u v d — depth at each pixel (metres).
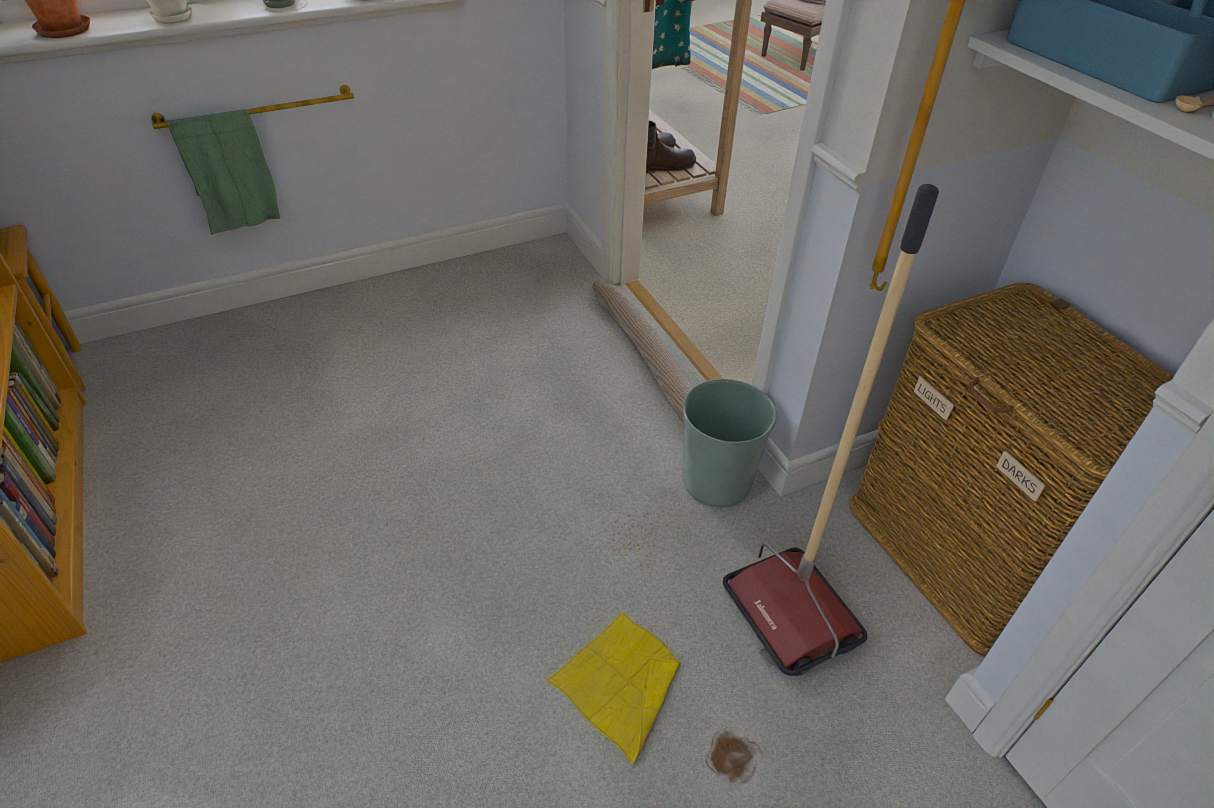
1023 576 1.609
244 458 2.198
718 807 1.555
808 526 2.064
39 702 1.682
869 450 2.183
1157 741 1.283
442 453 2.226
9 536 1.557
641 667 1.766
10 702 1.681
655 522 2.063
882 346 1.303
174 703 1.686
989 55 1.385
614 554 1.987
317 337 2.589
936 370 1.674
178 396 2.373
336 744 1.630
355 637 1.807
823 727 1.676
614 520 2.066
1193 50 1.155
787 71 4.329
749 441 1.910
